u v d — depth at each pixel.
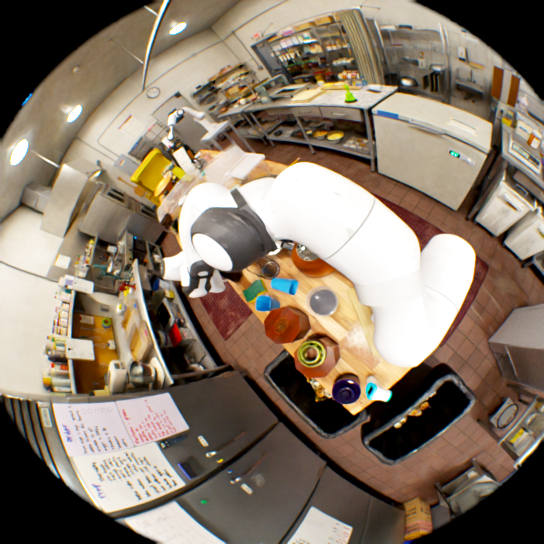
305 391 0.774
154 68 1.334
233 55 2.042
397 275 0.171
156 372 1.032
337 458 0.948
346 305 0.608
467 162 0.649
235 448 0.684
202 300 2.171
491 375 0.627
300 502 0.387
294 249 0.647
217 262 0.211
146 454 0.330
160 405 0.661
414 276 0.166
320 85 1.257
